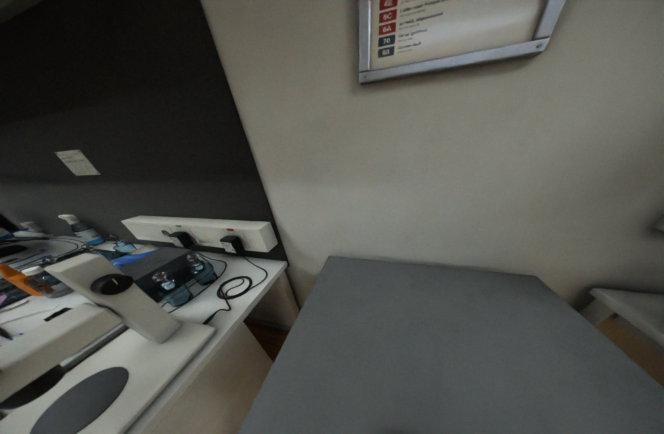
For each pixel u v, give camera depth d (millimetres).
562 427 182
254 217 559
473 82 278
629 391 204
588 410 192
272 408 211
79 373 324
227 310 450
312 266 637
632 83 241
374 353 259
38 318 473
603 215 334
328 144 386
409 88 301
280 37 305
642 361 507
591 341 255
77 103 481
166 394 301
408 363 245
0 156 728
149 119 453
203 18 312
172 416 376
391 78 294
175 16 319
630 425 181
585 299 442
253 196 512
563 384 213
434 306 326
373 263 457
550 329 274
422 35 260
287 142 406
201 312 456
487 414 195
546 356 241
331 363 251
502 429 184
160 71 380
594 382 213
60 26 379
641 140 269
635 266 370
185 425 404
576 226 356
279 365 253
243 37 318
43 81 468
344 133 365
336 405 210
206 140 446
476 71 271
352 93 325
